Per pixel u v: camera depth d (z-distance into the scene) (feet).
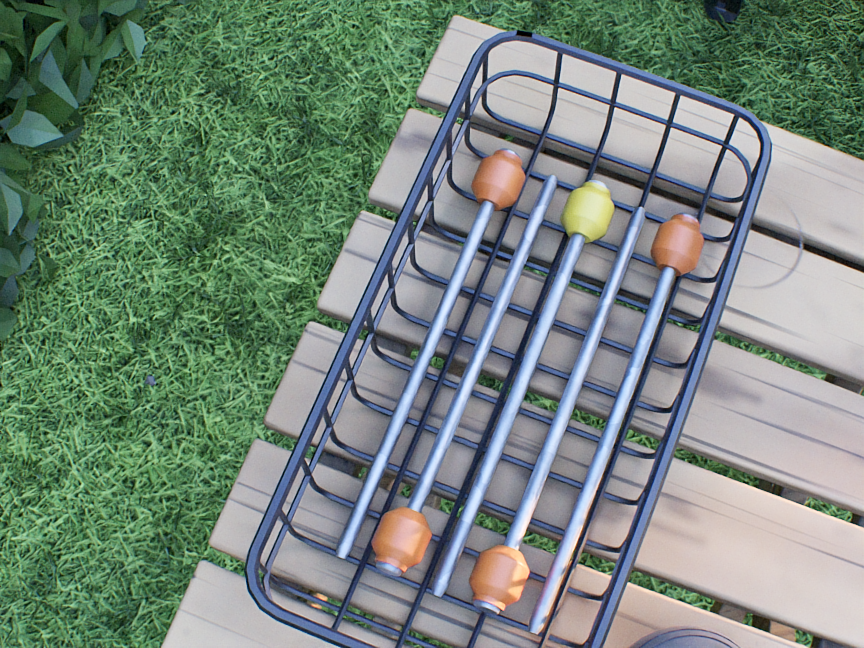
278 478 1.957
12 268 3.444
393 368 2.014
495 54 2.210
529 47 2.214
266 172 3.721
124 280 3.615
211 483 3.402
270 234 3.651
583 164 2.271
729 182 2.113
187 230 3.663
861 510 1.917
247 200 3.691
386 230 2.097
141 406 3.482
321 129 3.766
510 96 2.179
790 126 3.736
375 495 1.944
